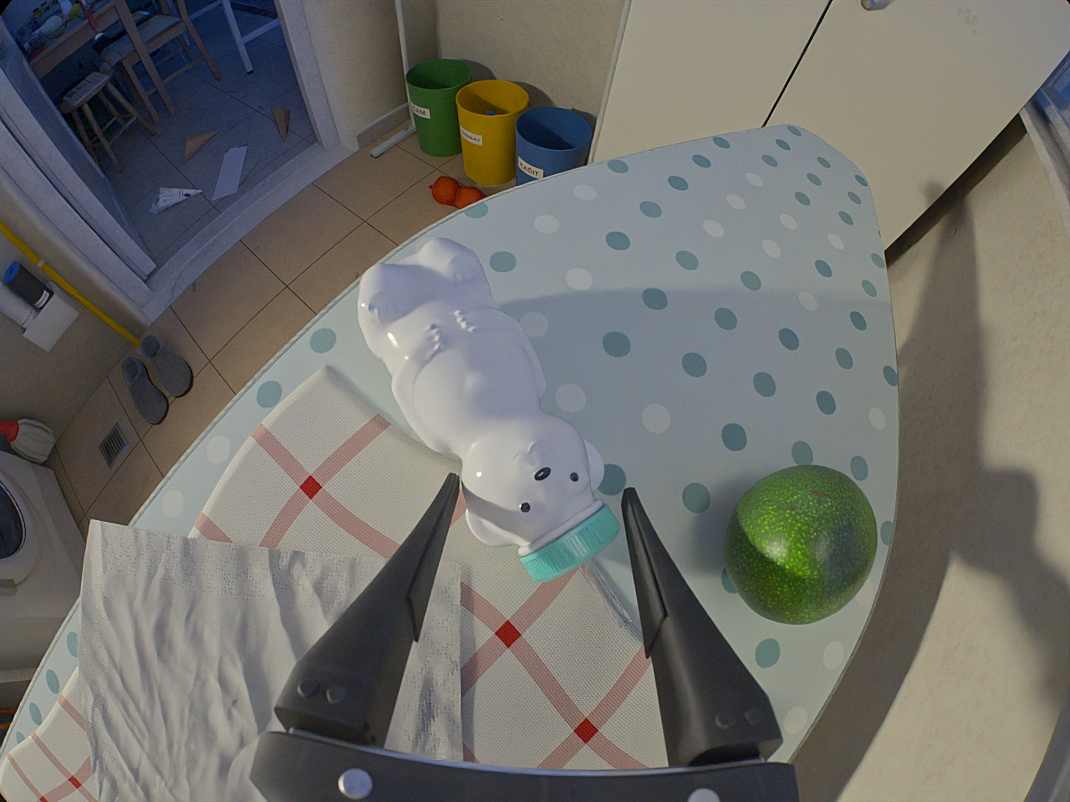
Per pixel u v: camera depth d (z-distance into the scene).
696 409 0.225
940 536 0.247
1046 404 0.195
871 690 0.212
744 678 0.085
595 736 0.166
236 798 0.133
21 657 0.475
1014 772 0.081
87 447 0.971
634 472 0.211
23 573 0.531
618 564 0.195
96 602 0.154
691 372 0.232
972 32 0.263
